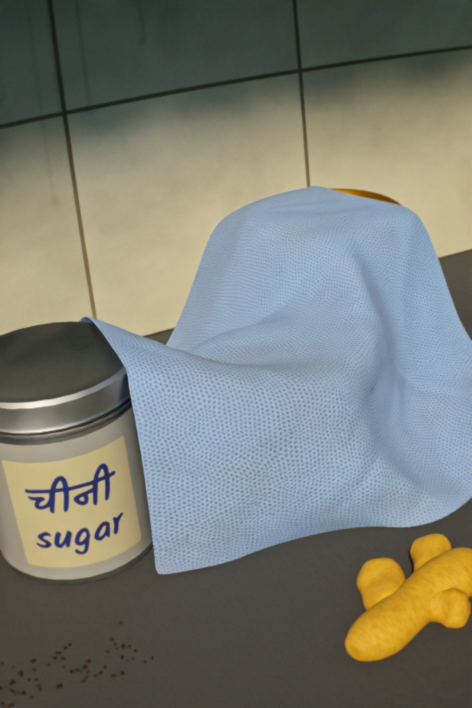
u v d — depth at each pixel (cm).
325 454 41.2
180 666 36.5
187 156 60.0
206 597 40.1
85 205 58.4
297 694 34.6
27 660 37.3
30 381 39.3
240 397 40.3
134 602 40.2
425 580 36.8
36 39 53.5
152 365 40.2
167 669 36.4
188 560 41.4
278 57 60.0
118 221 59.7
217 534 41.2
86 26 54.4
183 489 40.1
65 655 37.5
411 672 35.0
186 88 58.3
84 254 59.5
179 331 56.7
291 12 59.2
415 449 46.1
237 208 62.7
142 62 56.6
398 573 38.0
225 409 40.1
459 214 70.1
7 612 40.1
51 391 38.4
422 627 36.1
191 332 54.9
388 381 46.2
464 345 52.3
